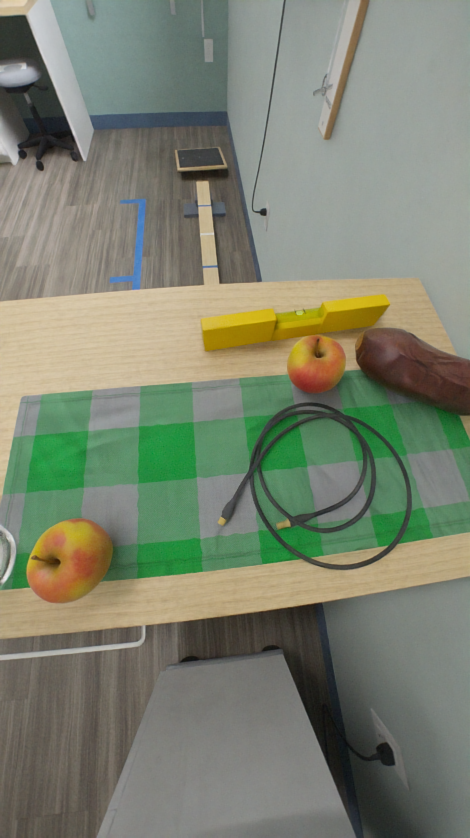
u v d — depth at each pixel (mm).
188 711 611
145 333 312
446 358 244
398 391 266
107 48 1820
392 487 253
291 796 402
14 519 232
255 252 1543
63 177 1948
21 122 2092
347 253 562
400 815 507
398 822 515
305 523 239
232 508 235
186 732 550
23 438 260
